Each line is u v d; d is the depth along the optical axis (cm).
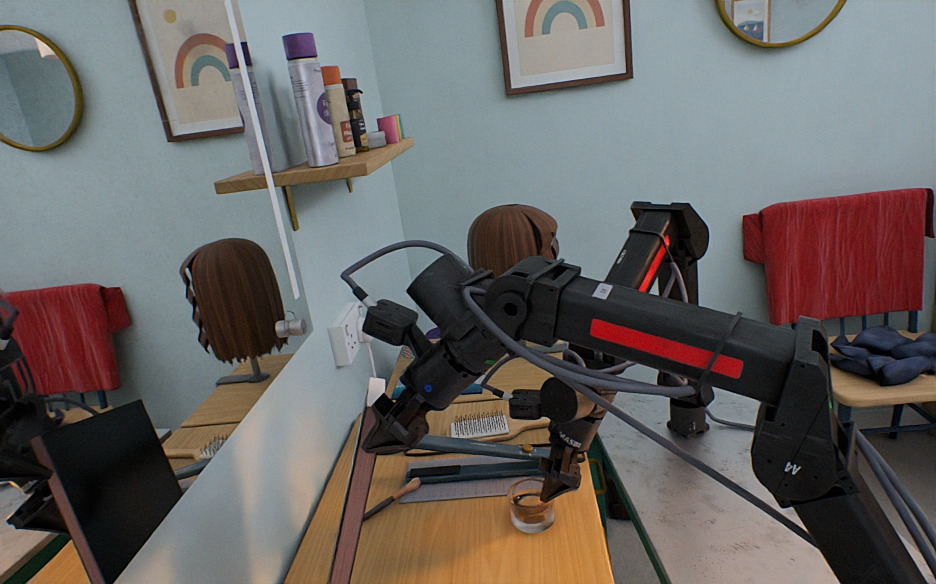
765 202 199.3
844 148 192.4
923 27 180.1
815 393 42.5
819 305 196.7
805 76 186.3
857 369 173.7
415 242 64.0
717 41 184.5
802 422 43.6
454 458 111.1
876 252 193.1
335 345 122.9
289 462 97.3
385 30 189.0
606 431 112.1
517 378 137.9
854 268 195.3
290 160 111.8
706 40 184.6
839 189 196.6
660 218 88.7
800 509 47.7
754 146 193.8
